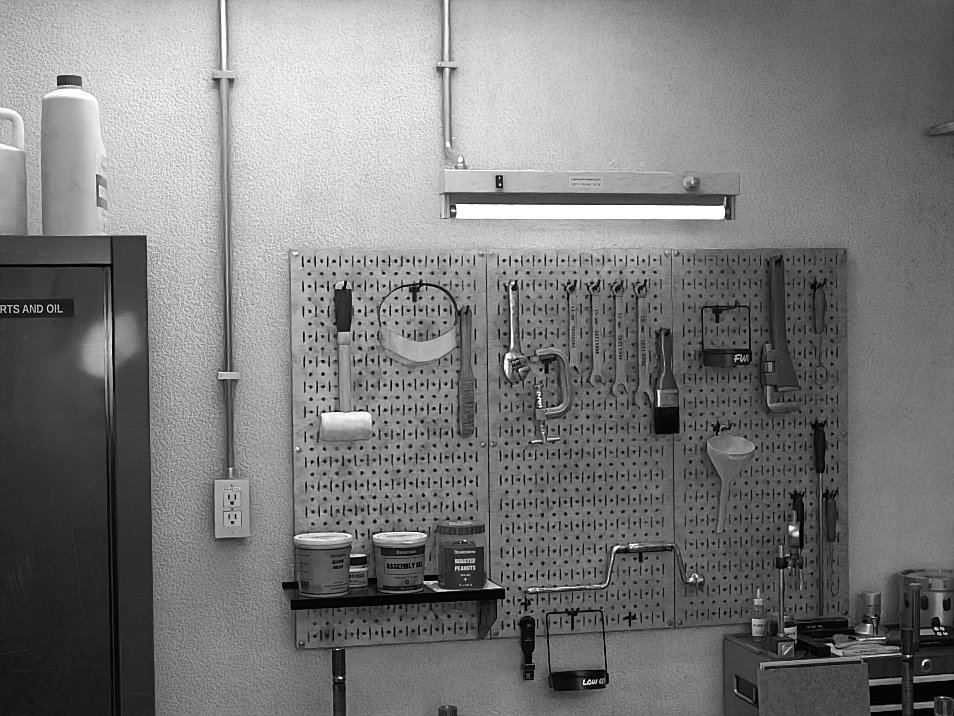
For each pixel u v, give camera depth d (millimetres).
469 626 3277
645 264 3344
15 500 2639
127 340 2672
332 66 3205
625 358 3339
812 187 3446
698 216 3235
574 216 3177
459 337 3258
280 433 3199
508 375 3243
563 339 3308
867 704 3150
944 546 3538
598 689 3363
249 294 3178
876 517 3499
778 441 3422
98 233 2801
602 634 3362
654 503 3361
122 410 2673
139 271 2674
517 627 3300
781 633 3186
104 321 2663
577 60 3320
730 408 3395
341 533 3130
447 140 3241
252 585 3194
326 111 3204
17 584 2643
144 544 2687
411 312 3234
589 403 3324
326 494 3204
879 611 3406
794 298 3422
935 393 3524
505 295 3278
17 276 2631
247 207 3173
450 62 3236
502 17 3282
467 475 3269
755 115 3412
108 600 2677
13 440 2636
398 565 3072
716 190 3221
